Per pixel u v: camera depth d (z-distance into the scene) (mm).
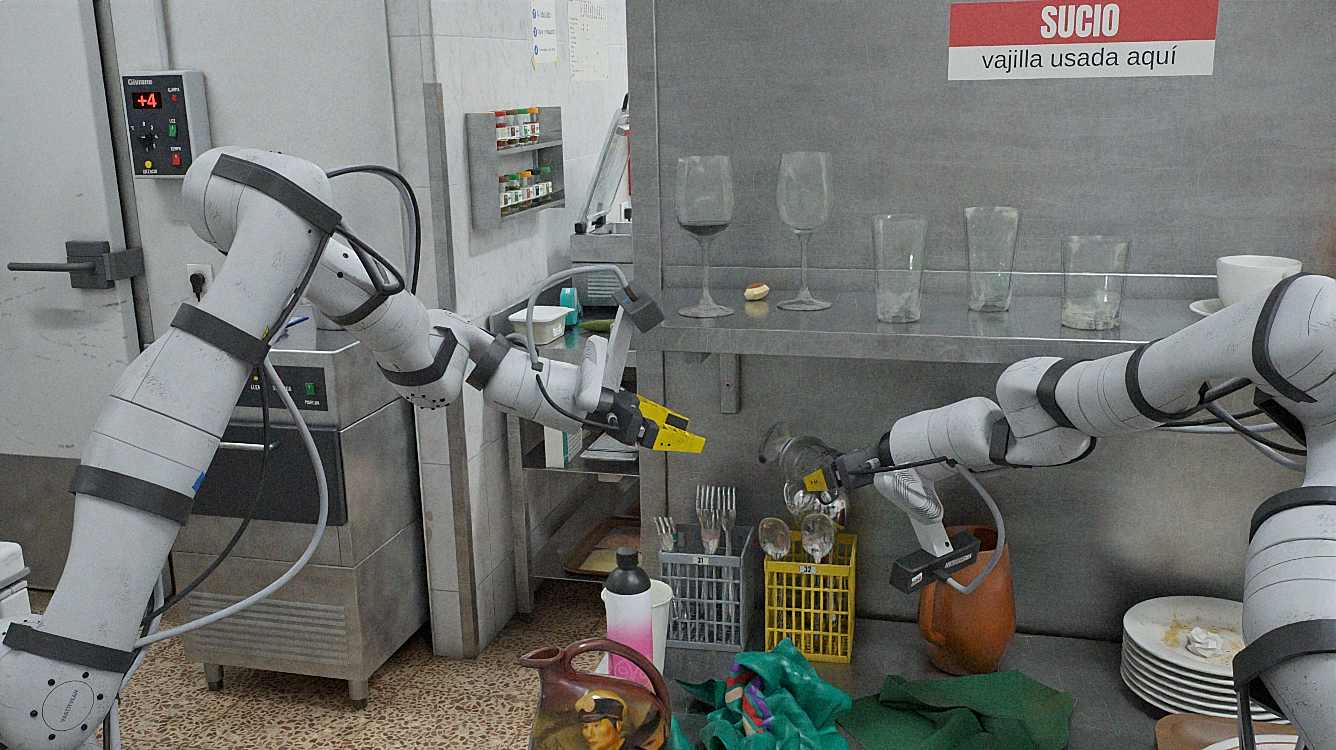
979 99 1472
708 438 1674
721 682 1414
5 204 3607
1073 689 1468
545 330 3403
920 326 1345
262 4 3319
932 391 1576
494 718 3114
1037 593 1607
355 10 3253
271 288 984
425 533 3362
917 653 1567
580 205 4149
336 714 3152
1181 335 963
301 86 3350
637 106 1578
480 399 3391
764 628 1648
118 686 938
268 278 979
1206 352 916
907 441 1259
